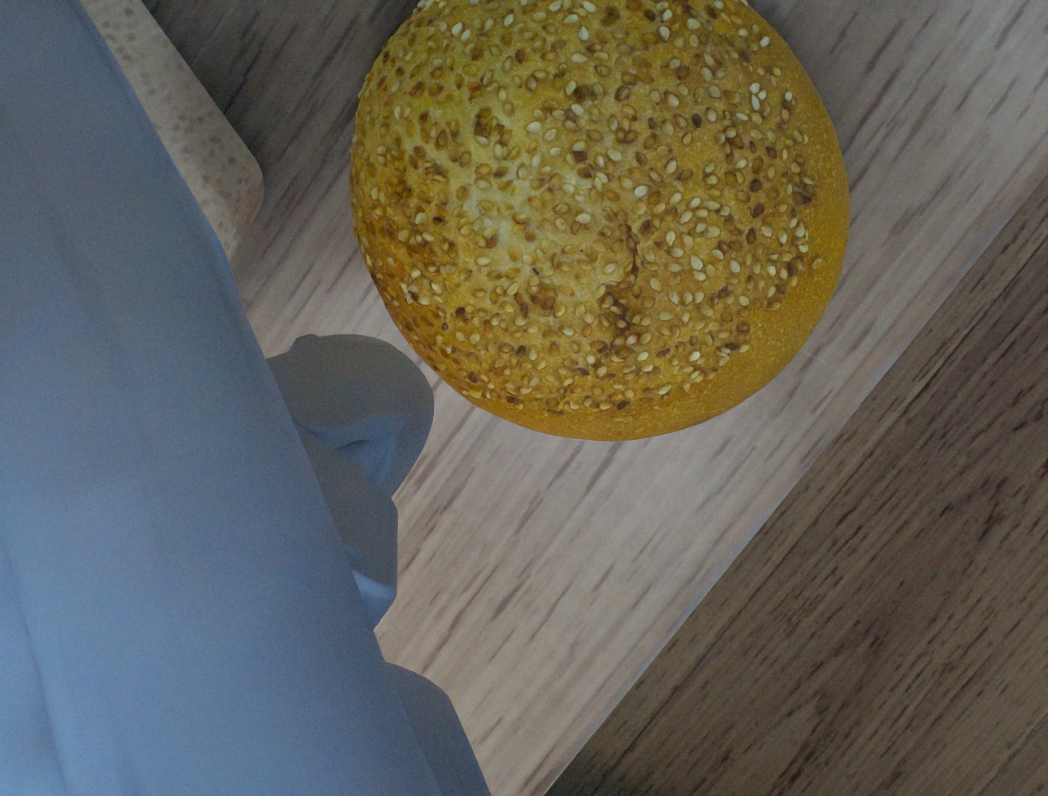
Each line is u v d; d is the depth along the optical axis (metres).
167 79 0.352
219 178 0.350
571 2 0.334
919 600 1.411
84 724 0.085
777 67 0.340
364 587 0.218
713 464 0.387
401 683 0.193
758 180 0.336
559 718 0.408
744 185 0.335
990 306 1.336
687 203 0.333
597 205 0.333
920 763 1.455
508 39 0.333
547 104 0.330
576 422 0.357
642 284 0.337
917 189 0.366
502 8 0.336
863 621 1.420
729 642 1.433
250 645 0.090
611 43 0.331
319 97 0.368
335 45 0.364
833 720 1.448
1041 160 0.362
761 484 0.387
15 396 0.093
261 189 0.367
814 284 0.348
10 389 0.093
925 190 0.366
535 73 0.331
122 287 0.100
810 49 0.358
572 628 0.401
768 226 0.338
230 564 0.092
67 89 0.111
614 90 0.330
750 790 1.473
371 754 0.091
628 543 0.393
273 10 0.363
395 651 0.405
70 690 0.085
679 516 0.391
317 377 0.248
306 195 0.374
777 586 1.416
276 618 0.092
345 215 0.375
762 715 1.451
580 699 0.406
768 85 0.338
